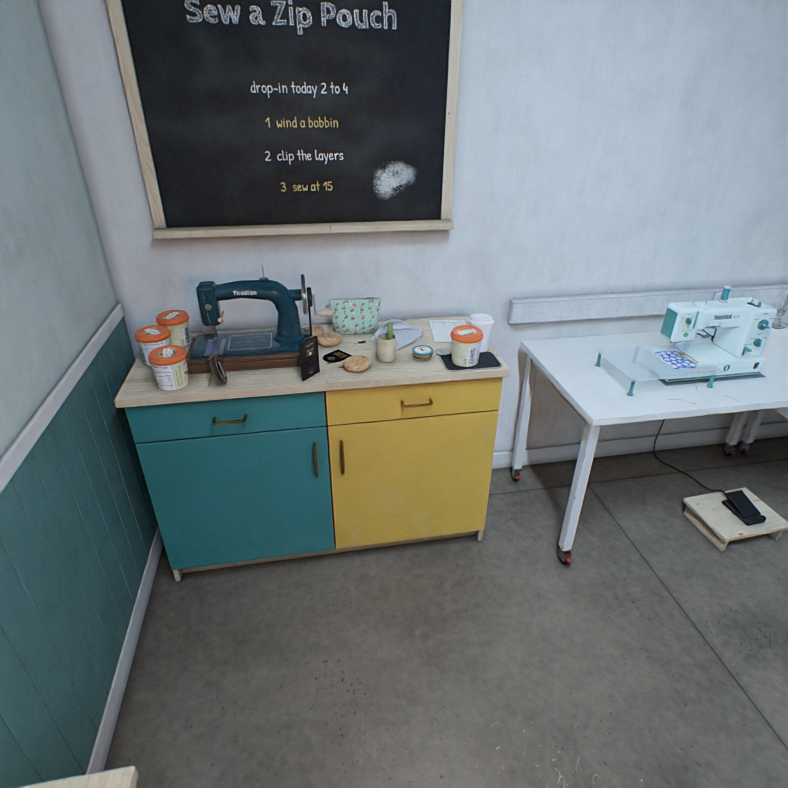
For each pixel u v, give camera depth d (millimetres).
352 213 1979
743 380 2042
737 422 2749
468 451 2016
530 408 2444
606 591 2080
